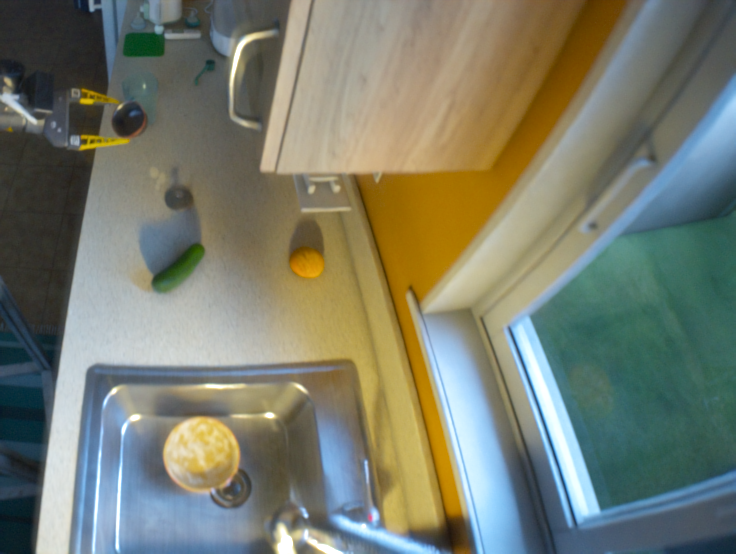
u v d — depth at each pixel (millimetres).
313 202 802
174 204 1083
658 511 263
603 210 444
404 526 565
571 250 490
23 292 1811
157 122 1309
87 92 833
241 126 1308
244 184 1147
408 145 511
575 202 489
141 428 856
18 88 726
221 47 1541
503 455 503
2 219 2087
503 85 453
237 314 883
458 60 431
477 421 548
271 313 886
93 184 1129
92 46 3218
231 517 720
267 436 848
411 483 594
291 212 1083
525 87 455
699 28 314
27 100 682
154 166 1183
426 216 713
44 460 1309
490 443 519
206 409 859
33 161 2380
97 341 827
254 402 837
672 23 319
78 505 595
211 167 1187
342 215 1065
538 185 470
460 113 479
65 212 2143
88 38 3296
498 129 497
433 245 683
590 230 451
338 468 649
